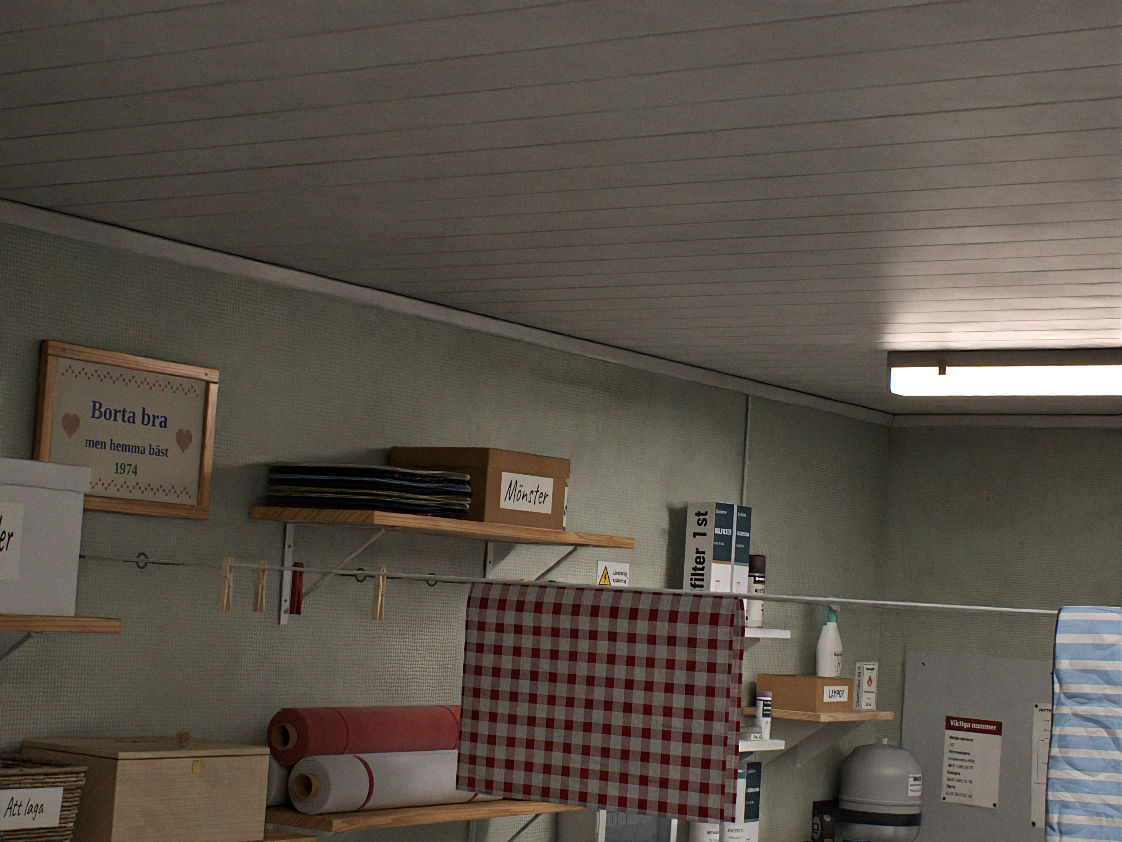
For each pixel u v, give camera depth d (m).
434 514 3.480
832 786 5.198
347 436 3.666
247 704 3.459
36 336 3.084
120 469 3.205
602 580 4.332
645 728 3.267
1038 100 2.097
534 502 3.715
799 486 5.050
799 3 1.811
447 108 2.288
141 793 2.950
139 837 2.947
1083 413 5.152
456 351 3.925
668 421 4.551
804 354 4.303
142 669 3.263
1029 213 2.675
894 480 5.436
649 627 3.281
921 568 5.369
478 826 3.985
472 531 3.524
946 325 3.747
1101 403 4.898
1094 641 2.148
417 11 1.909
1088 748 2.127
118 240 3.199
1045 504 5.205
